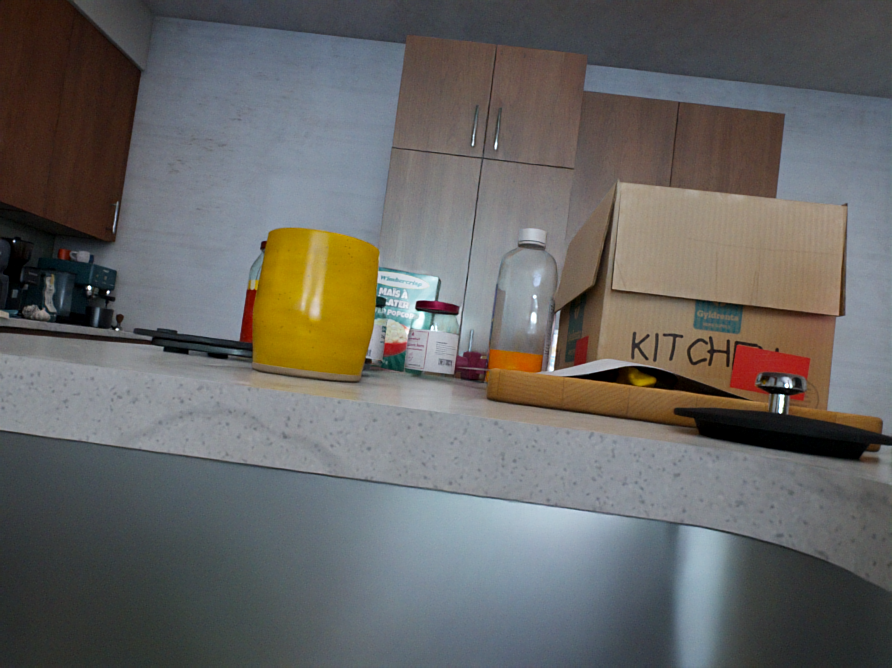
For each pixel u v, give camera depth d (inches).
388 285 39.73
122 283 117.13
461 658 8.69
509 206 91.29
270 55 118.49
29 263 111.73
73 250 117.68
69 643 8.81
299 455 8.81
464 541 8.82
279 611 8.79
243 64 118.54
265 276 14.38
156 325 116.58
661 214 31.67
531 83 92.07
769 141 102.12
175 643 8.78
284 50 118.46
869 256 113.75
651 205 31.77
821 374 30.90
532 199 91.25
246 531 8.90
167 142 118.20
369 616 8.76
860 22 94.25
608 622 8.69
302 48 118.39
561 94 91.88
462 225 91.33
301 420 8.83
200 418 8.87
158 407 8.90
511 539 8.81
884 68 105.55
